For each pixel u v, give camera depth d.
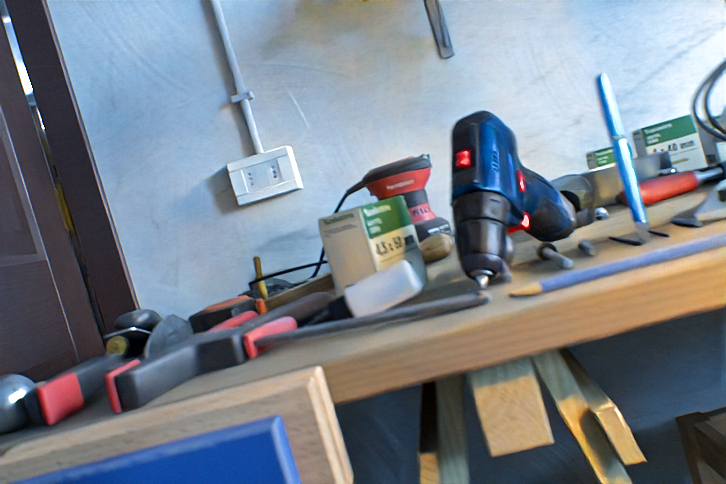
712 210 0.492
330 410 0.379
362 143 1.117
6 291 0.901
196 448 0.339
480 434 1.133
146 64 1.145
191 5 1.130
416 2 1.091
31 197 1.060
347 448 1.161
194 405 0.381
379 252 0.547
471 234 0.486
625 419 1.103
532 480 1.129
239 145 1.139
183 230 1.158
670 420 1.097
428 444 0.467
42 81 1.150
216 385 0.416
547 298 0.390
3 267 0.911
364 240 0.542
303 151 1.128
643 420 1.101
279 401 0.352
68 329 1.056
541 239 0.627
